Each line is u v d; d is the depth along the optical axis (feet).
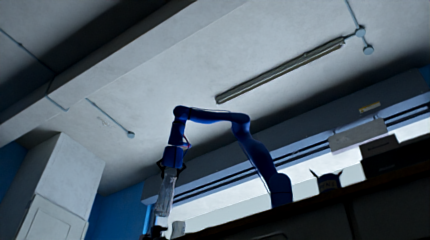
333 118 10.235
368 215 3.055
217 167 11.787
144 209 13.299
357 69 10.195
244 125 5.861
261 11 9.008
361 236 2.982
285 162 11.541
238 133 5.963
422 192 2.916
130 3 8.962
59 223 10.893
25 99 11.052
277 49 9.797
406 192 2.989
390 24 9.154
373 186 3.124
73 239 11.083
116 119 11.948
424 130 11.557
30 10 9.184
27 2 9.029
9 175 12.278
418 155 3.163
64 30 9.574
